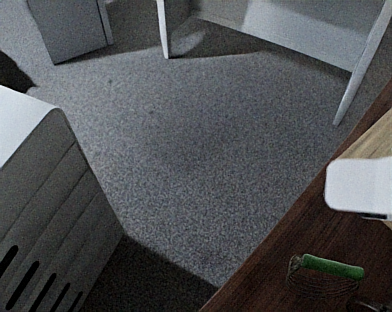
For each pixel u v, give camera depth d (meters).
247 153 1.752
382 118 0.717
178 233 1.506
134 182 1.657
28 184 0.774
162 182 1.657
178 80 2.067
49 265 0.979
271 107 1.935
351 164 0.112
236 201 1.595
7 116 0.752
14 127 0.732
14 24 2.504
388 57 2.229
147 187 1.641
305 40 1.874
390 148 0.669
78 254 1.140
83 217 1.090
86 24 2.050
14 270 0.819
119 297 1.342
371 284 0.528
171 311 1.312
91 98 1.989
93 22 2.064
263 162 1.719
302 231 0.587
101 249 1.313
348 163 0.112
